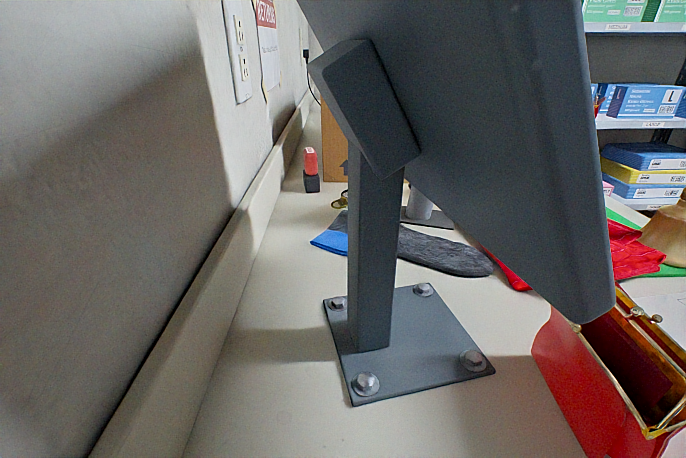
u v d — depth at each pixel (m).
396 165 0.198
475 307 0.343
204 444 0.225
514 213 0.133
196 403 0.239
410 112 0.177
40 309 0.133
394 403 0.250
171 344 0.210
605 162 1.697
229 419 0.240
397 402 0.251
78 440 0.151
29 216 0.129
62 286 0.144
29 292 0.128
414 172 0.251
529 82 0.086
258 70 0.523
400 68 0.153
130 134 0.193
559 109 0.090
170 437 0.202
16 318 0.123
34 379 0.130
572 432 0.232
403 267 0.405
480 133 0.119
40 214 0.133
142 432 0.173
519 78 0.086
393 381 0.261
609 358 0.217
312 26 0.280
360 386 0.253
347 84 0.171
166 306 0.231
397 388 0.256
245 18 0.450
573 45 0.083
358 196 0.220
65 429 0.144
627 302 0.233
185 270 0.261
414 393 0.258
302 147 0.885
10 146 0.122
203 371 0.252
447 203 0.216
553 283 0.138
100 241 0.167
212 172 0.321
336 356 0.288
